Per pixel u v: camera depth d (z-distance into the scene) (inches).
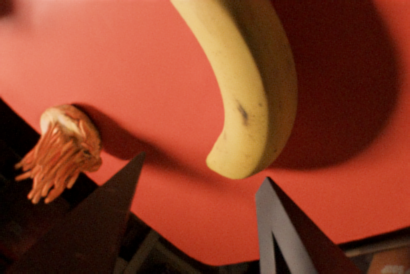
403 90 6.25
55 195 11.33
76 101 12.42
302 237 3.65
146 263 75.88
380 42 5.86
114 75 10.25
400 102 6.45
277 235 4.06
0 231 111.17
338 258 3.48
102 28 9.08
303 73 7.15
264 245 4.32
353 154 7.97
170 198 14.11
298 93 7.57
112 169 14.91
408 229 12.73
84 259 2.57
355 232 9.95
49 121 12.57
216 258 16.33
